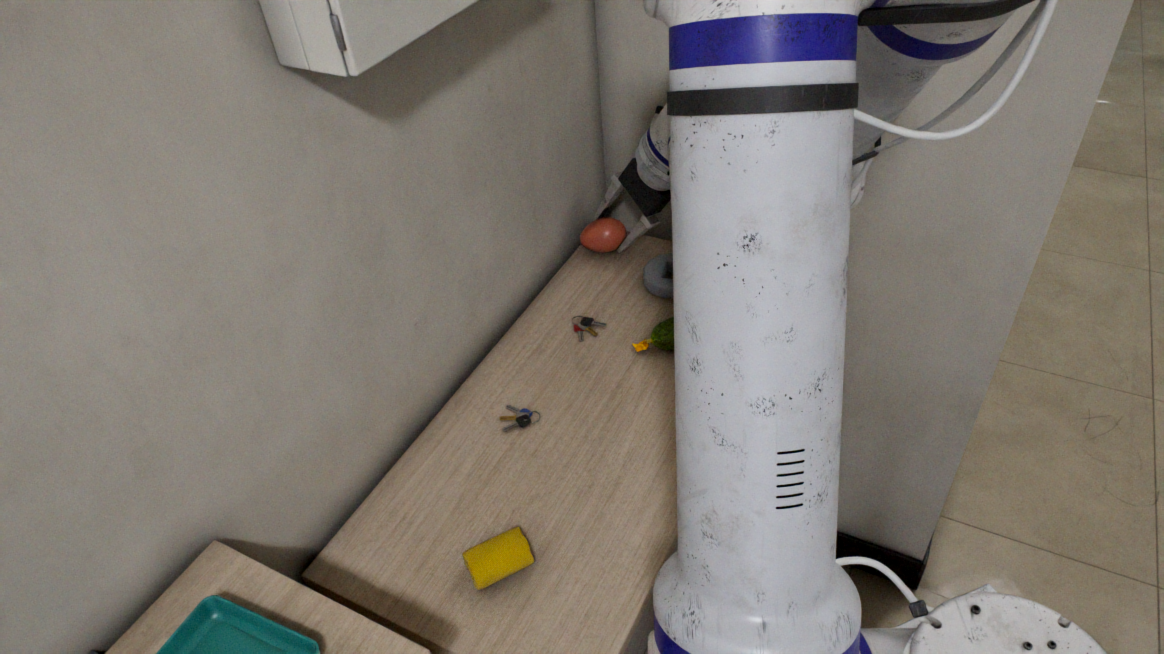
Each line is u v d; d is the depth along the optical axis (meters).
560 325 1.204
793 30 0.444
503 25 1.008
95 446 0.641
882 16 0.498
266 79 0.701
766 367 0.497
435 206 0.976
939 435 1.423
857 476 1.587
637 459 0.998
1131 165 2.922
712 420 0.522
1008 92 0.537
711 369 0.513
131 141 0.603
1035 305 2.374
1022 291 1.178
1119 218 2.678
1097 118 3.203
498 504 0.960
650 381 1.101
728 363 0.504
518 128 1.105
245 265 0.733
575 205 1.332
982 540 1.788
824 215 0.479
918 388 1.379
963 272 1.203
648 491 0.960
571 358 1.147
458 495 0.974
